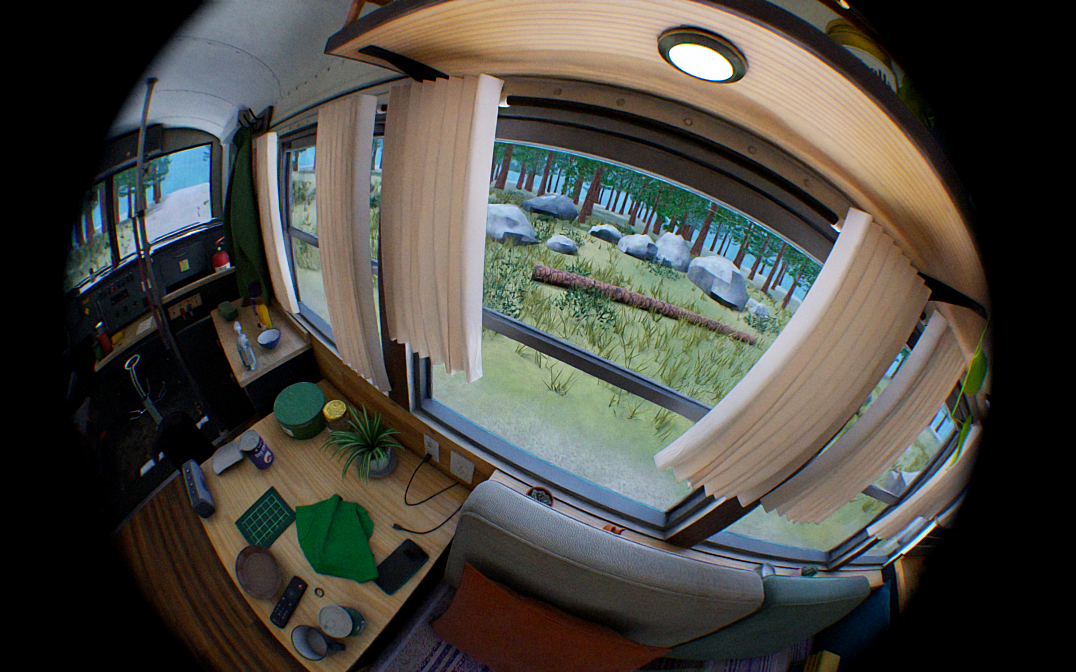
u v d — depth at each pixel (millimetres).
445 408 654
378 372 558
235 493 383
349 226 382
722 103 140
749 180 201
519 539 336
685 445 320
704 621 246
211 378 774
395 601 373
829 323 159
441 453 660
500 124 295
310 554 378
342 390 820
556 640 259
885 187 59
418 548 498
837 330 157
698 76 112
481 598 312
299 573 325
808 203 145
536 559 325
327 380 858
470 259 322
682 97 166
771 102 95
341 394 829
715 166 214
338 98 336
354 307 488
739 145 177
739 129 167
